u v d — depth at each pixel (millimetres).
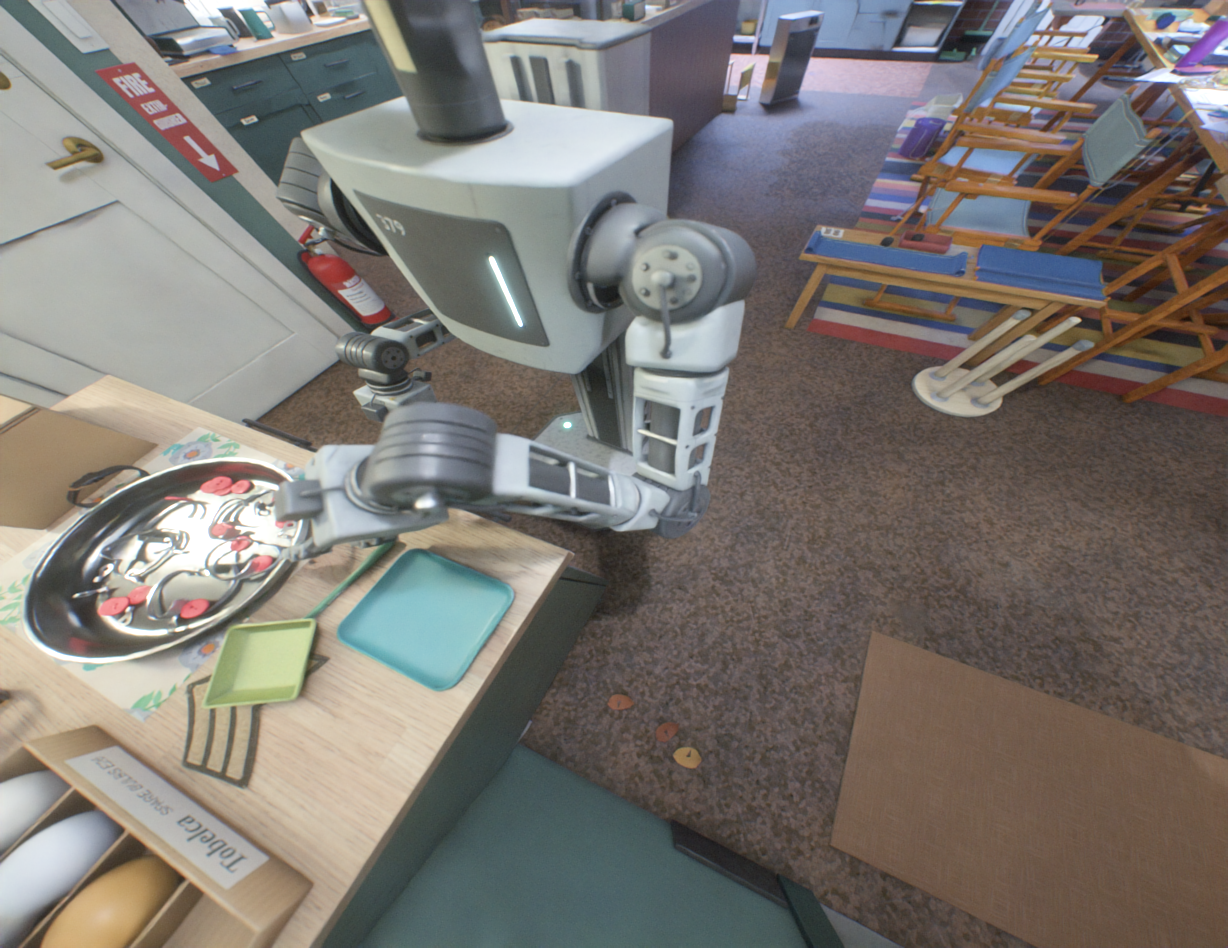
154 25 1755
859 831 878
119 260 1122
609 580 1218
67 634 389
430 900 506
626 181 311
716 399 392
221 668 367
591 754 976
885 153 2954
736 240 300
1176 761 927
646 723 1008
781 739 980
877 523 1293
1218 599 1127
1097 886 819
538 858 645
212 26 1842
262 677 372
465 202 291
